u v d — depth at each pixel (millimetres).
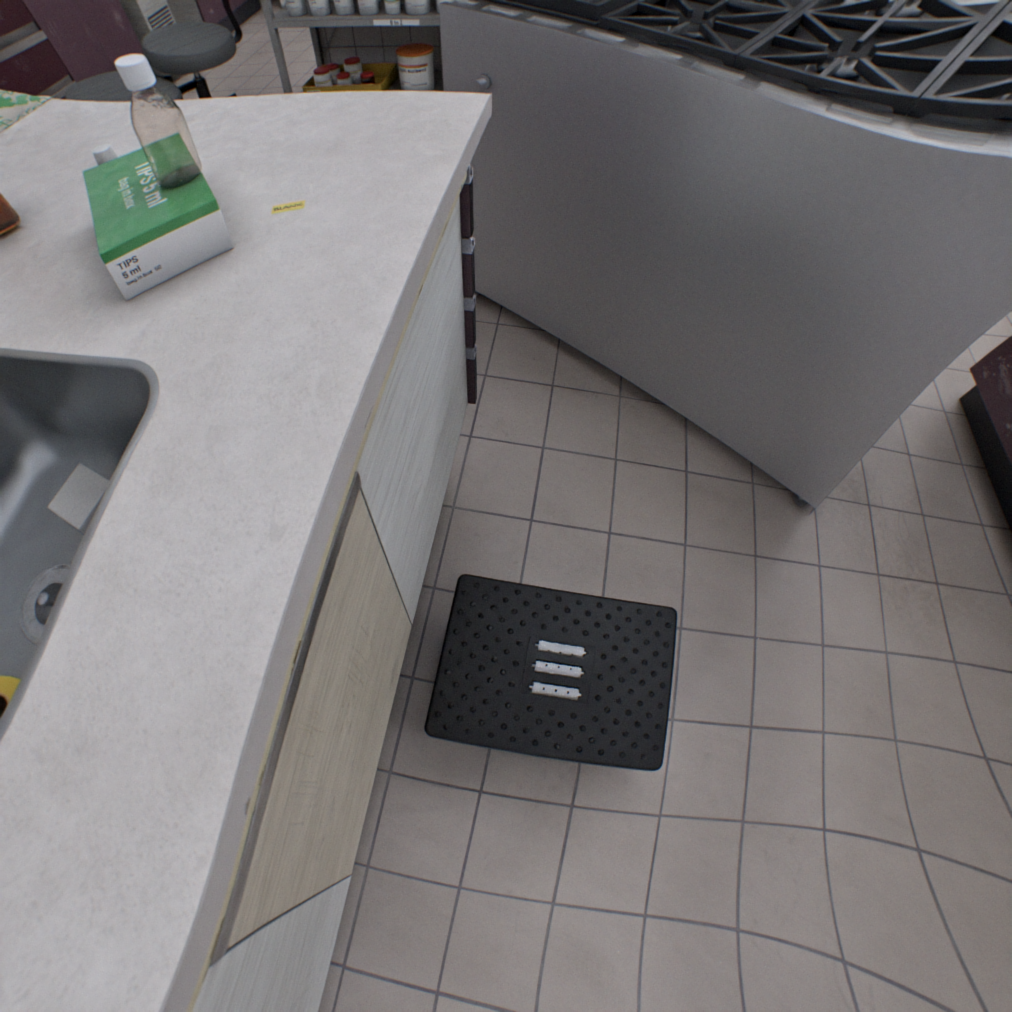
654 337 1314
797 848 955
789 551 1292
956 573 1231
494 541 1338
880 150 694
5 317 492
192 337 453
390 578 779
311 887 577
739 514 1349
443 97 674
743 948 877
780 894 916
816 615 1206
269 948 459
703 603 1241
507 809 1042
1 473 542
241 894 377
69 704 300
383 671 821
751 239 947
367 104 673
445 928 921
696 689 1144
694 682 1152
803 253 886
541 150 1136
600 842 997
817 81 746
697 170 923
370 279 476
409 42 2361
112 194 488
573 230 1251
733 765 1054
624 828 1008
